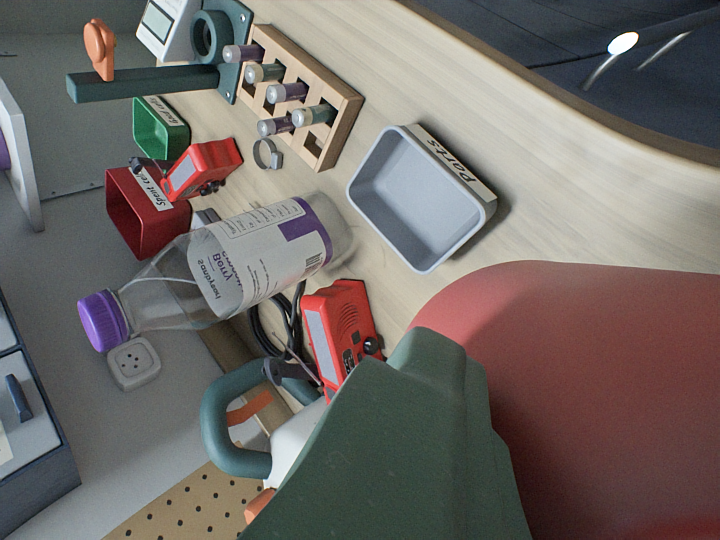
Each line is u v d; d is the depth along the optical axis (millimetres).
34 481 378
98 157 859
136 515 453
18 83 953
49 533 444
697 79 384
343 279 418
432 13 293
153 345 616
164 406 562
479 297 95
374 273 382
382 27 300
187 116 554
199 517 468
